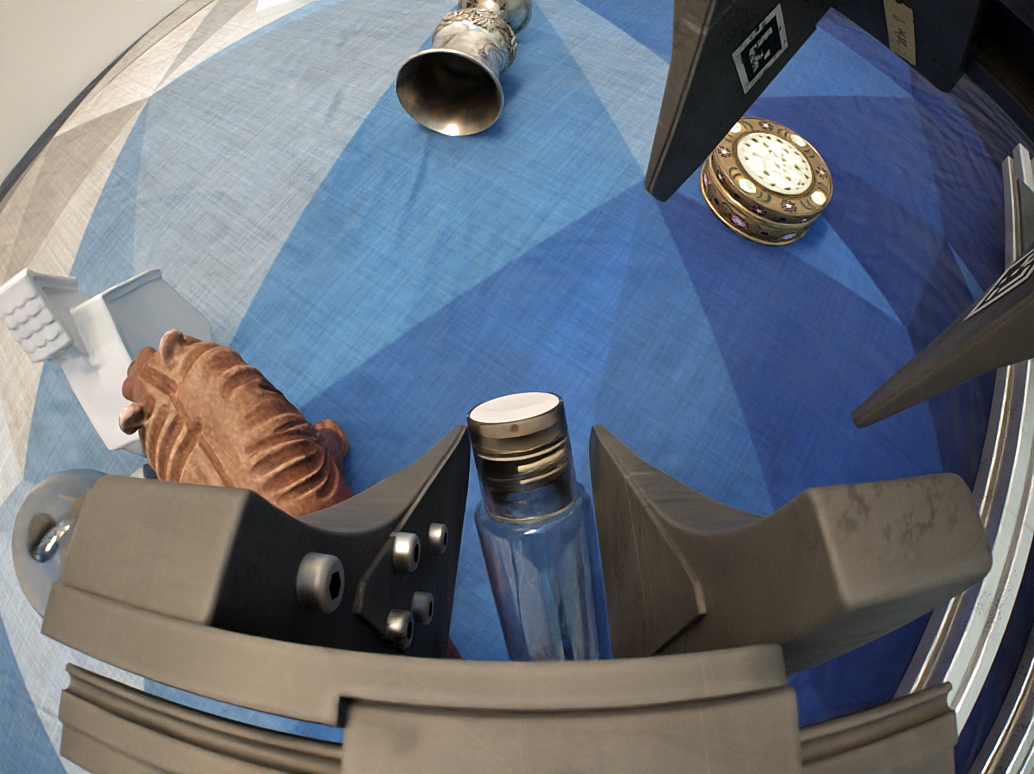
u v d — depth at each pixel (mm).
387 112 349
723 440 266
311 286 300
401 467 264
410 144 336
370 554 67
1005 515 205
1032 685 180
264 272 305
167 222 323
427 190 322
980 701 200
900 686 210
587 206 316
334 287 299
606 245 306
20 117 346
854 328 287
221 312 296
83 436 270
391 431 270
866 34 411
